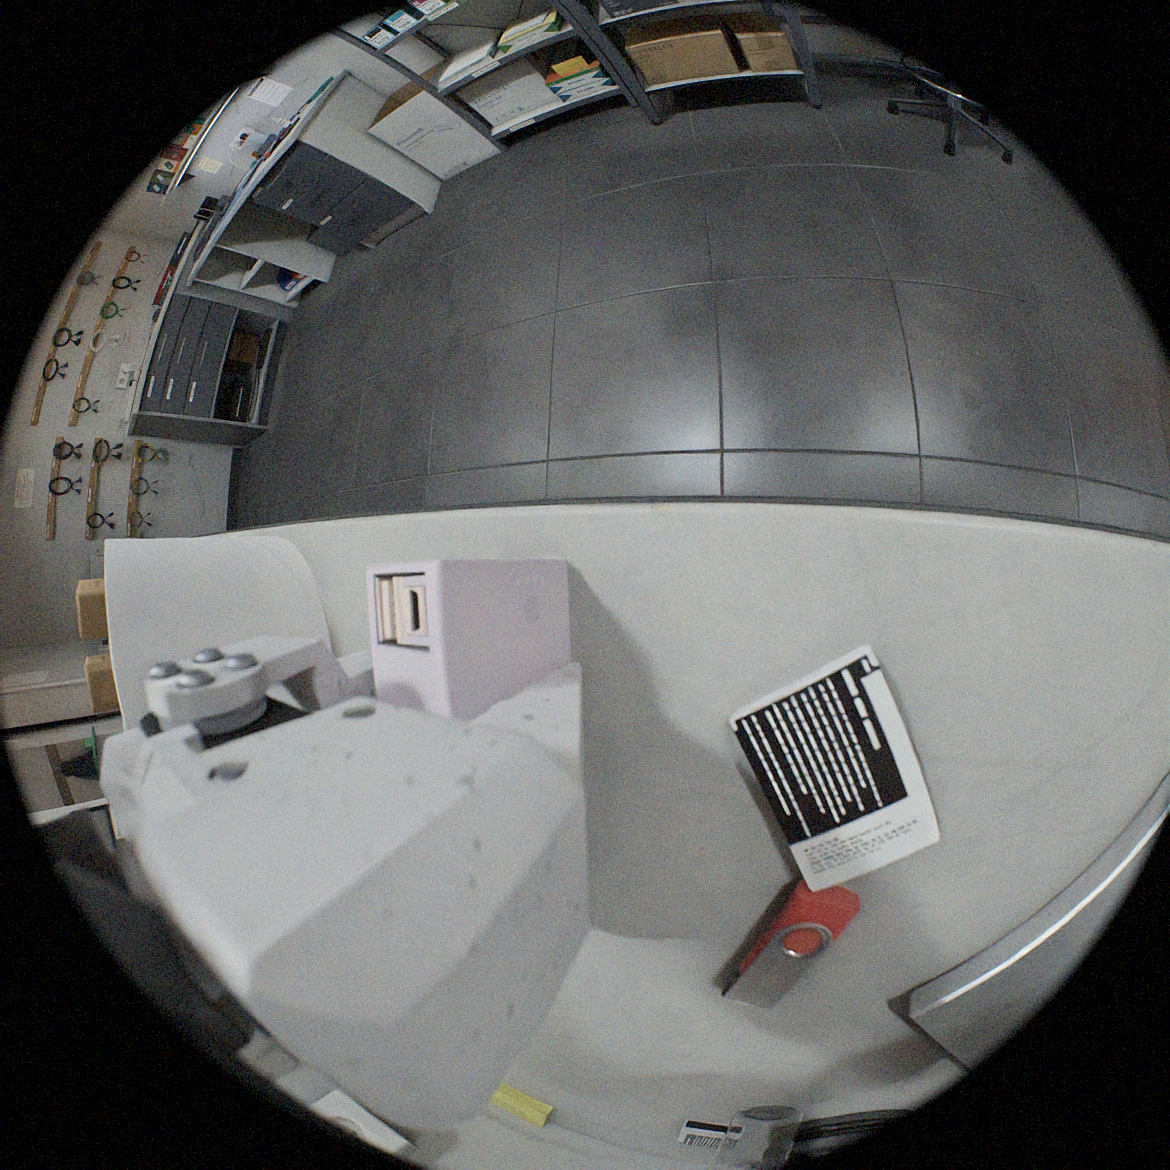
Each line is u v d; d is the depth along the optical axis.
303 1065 0.148
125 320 1.109
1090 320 0.425
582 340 1.076
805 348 0.835
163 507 1.710
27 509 0.764
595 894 0.117
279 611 0.150
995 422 0.647
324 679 0.071
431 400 1.326
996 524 0.068
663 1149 0.111
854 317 0.772
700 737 0.101
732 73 0.609
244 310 1.615
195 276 1.158
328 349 1.658
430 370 1.328
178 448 1.745
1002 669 0.068
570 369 1.096
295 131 0.634
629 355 1.022
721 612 0.098
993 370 0.628
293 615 0.155
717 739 0.099
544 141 1.095
